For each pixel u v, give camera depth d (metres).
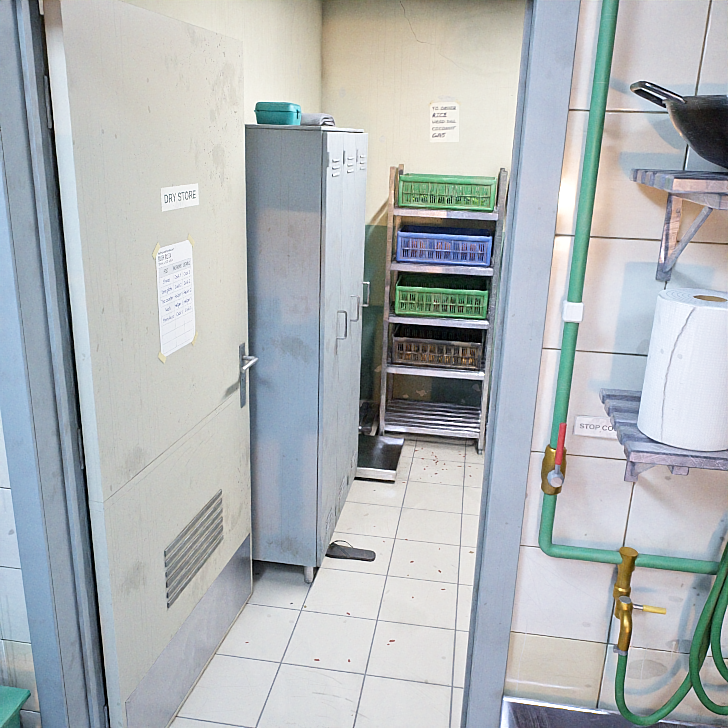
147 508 1.958
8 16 1.331
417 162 4.277
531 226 1.227
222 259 2.282
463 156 4.226
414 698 2.393
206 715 2.294
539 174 1.200
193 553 2.272
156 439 1.970
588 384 1.306
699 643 1.332
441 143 4.224
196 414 2.206
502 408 1.330
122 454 1.803
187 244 2.034
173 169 1.914
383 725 2.279
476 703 1.533
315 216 2.502
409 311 4.103
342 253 2.859
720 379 1.001
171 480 2.083
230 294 2.372
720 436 1.029
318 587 2.962
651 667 1.458
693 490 1.335
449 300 4.054
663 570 1.391
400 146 4.265
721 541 1.355
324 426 2.766
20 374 1.469
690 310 0.988
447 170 4.264
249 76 2.936
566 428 1.337
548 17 1.129
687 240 1.096
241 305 2.475
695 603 1.401
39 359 1.514
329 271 2.628
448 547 3.282
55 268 1.546
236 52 2.230
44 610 1.643
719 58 1.121
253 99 3.010
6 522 1.604
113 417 1.745
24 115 1.400
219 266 2.264
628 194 1.201
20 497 1.560
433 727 2.278
